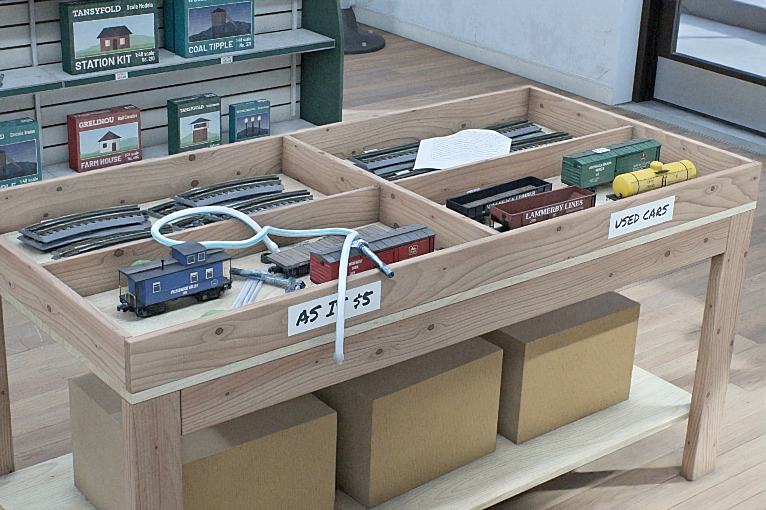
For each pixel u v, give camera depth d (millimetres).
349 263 2433
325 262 2417
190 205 2798
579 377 3117
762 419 3568
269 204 2791
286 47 5065
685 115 6160
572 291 2726
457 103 3375
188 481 2466
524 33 6646
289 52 5084
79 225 2648
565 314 3101
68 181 2749
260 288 2498
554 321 3064
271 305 2229
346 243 2422
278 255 2552
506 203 2745
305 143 3013
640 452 3387
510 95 3486
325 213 2732
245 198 2877
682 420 3220
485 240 2517
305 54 5383
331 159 2923
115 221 2684
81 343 2221
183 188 2934
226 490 2531
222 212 2590
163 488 2211
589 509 3139
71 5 4510
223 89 5224
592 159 2990
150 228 2722
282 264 2514
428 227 2704
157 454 2180
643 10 6185
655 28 6213
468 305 2540
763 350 3950
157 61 4775
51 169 4820
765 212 5031
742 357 3903
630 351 3210
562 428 3131
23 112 4723
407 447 2809
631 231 2784
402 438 2788
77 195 2773
